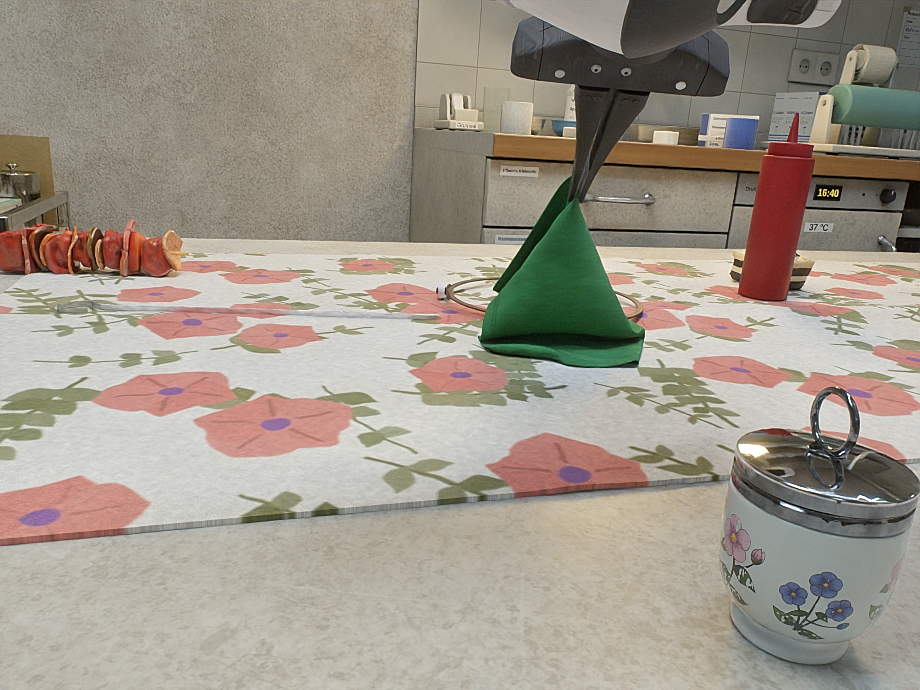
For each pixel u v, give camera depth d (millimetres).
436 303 712
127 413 403
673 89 413
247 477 341
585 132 465
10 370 457
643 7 218
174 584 265
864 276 1044
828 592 226
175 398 428
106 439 371
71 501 310
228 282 741
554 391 483
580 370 532
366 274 827
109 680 218
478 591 272
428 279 816
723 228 1373
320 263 879
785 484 225
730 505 249
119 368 474
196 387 449
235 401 430
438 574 281
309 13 1580
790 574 229
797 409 481
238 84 1580
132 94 1527
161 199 1603
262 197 1664
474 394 464
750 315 733
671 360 571
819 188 1408
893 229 1493
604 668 237
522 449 388
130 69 1513
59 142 1514
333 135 1669
